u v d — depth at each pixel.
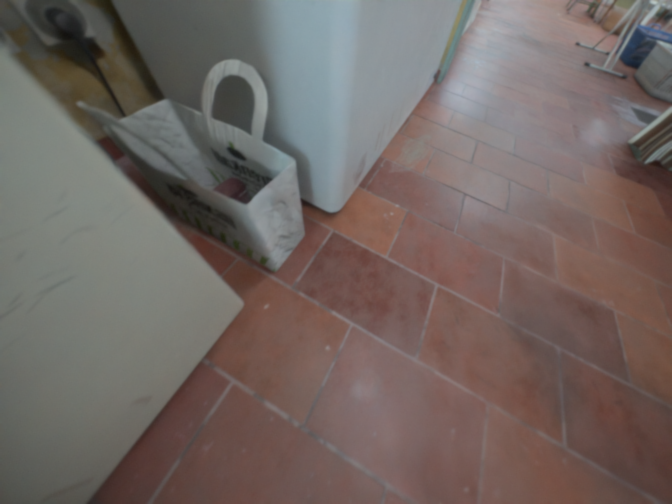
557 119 1.336
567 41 2.585
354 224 0.683
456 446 0.428
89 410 0.247
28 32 0.465
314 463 0.387
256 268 0.563
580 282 0.689
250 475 0.368
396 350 0.507
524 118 1.276
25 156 0.136
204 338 0.387
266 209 0.410
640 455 0.464
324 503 0.364
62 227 0.164
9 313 0.158
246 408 0.413
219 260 0.559
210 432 0.389
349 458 0.398
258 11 0.343
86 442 0.261
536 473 0.424
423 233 0.704
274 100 0.449
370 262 0.620
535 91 1.540
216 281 0.352
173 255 0.260
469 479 0.405
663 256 0.810
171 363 0.337
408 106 0.917
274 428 0.404
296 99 0.423
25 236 0.149
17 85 0.124
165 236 0.241
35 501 0.235
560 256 0.736
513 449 0.439
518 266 0.688
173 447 0.373
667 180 1.125
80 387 0.227
